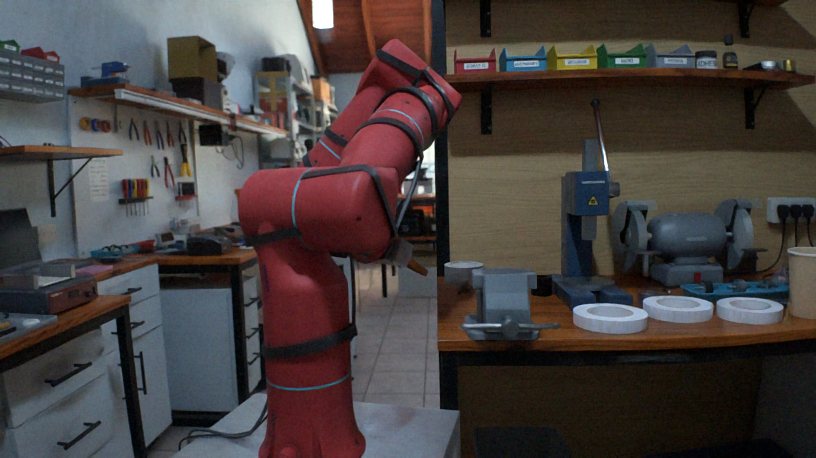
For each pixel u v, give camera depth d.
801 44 1.410
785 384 1.328
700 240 1.297
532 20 1.461
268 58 4.679
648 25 1.441
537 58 1.311
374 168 0.695
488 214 1.524
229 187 4.025
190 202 3.385
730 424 1.540
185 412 2.494
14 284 1.269
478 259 1.539
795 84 1.299
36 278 1.275
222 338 2.355
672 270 1.302
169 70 2.966
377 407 0.930
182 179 3.284
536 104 1.484
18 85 1.738
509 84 1.374
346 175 0.676
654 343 0.928
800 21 1.403
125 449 1.836
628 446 1.567
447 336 0.971
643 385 1.546
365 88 0.998
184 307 2.351
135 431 1.539
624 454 1.571
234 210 4.114
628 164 1.484
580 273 1.286
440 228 1.535
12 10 1.811
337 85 7.457
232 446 0.803
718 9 1.421
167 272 2.268
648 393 1.547
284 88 5.199
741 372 1.522
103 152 1.969
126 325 1.512
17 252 1.804
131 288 1.917
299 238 0.705
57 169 2.163
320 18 3.783
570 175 1.215
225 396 2.382
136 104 2.651
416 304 4.472
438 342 0.953
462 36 1.478
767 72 1.267
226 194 3.965
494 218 1.524
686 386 1.538
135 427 1.538
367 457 0.764
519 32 1.467
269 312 0.726
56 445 1.220
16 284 1.268
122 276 1.888
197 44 2.940
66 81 2.203
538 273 1.532
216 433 0.839
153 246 2.618
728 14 1.420
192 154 3.426
